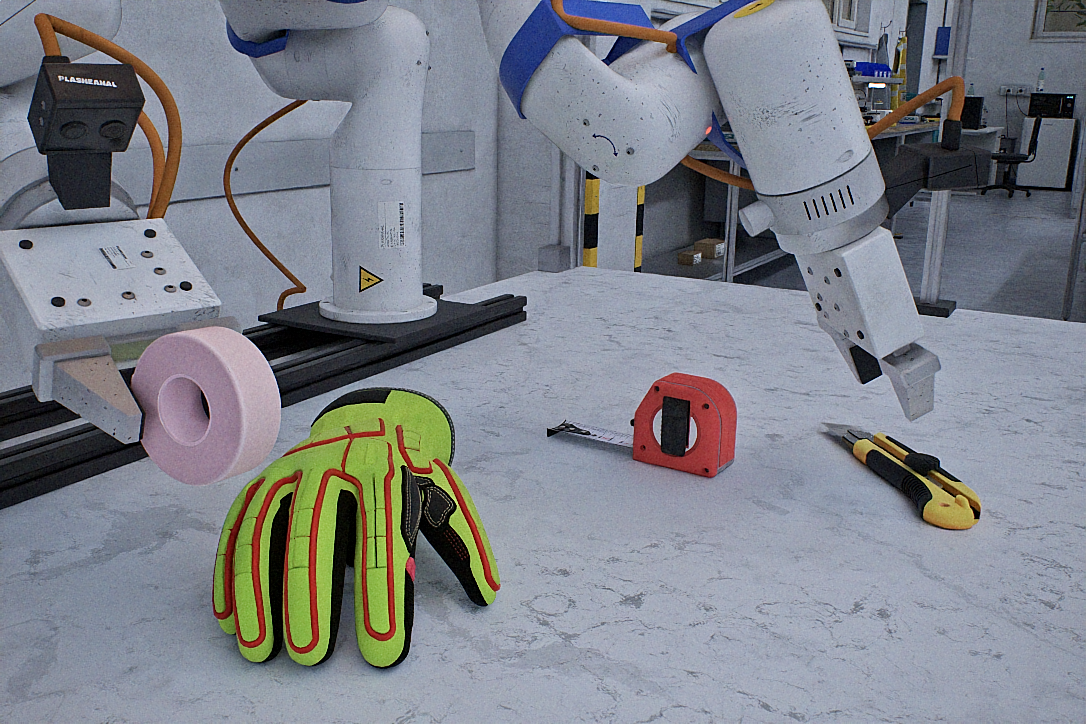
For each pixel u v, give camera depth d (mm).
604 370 1066
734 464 811
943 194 1333
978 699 505
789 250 672
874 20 9588
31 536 660
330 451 589
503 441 851
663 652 541
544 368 1069
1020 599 606
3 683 502
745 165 695
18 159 542
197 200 3095
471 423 894
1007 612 590
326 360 965
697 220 6540
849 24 9274
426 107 3986
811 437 877
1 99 571
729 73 616
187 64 2993
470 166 4262
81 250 525
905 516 719
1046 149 12767
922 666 533
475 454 821
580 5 637
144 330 510
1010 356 1156
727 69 616
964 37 1283
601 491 752
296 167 3402
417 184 1095
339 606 522
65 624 556
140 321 505
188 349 461
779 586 615
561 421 904
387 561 527
